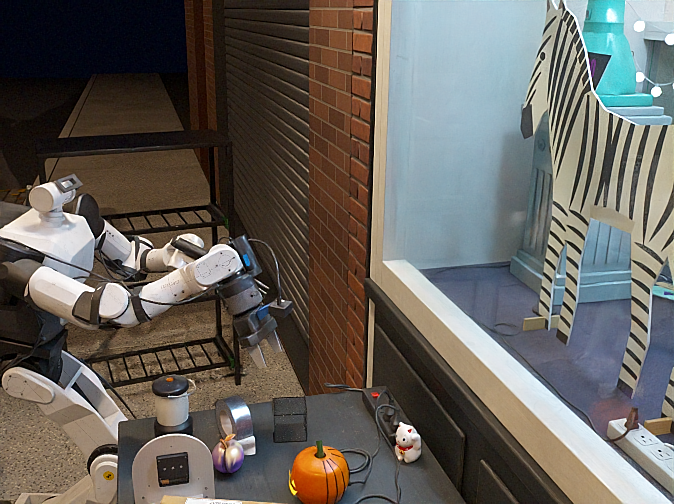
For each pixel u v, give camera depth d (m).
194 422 1.700
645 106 1.697
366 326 2.300
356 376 2.492
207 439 1.634
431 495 1.456
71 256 1.697
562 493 1.137
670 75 2.062
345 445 1.620
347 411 1.758
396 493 1.460
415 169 1.929
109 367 3.338
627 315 1.741
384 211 1.888
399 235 1.924
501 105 1.940
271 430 1.673
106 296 1.489
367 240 2.214
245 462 1.553
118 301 1.487
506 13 1.858
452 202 1.994
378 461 1.564
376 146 1.905
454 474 1.532
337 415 1.740
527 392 1.275
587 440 1.133
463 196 1.997
